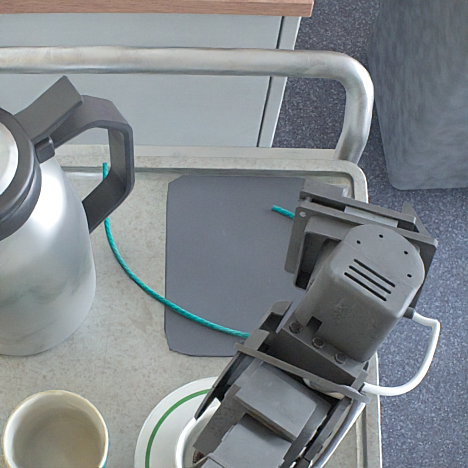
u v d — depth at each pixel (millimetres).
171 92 1067
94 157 837
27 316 683
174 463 752
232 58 767
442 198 1766
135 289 812
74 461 751
